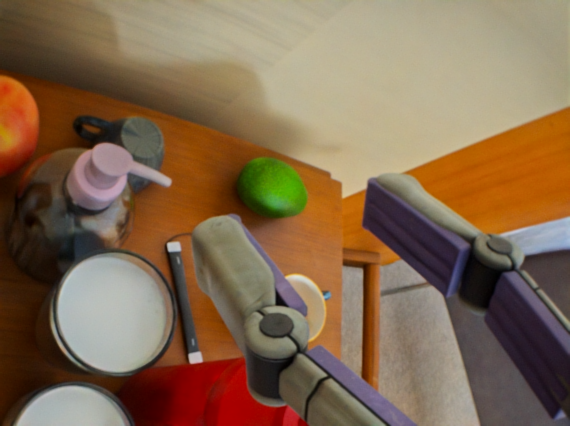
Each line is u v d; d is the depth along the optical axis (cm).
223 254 10.6
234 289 9.9
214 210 47.8
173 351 44.8
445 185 86.5
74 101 40.5
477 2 34.7
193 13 39.0
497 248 10.4
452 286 11.5
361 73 46.7
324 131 58.7
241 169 49.8
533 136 66.2
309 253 54.0
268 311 9.3
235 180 49.3
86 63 45.7
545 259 105.1
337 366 8.5
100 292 29.6
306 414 8.8
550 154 70.5
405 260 12.6
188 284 45.9
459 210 97.1
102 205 29.2
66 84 49.2
